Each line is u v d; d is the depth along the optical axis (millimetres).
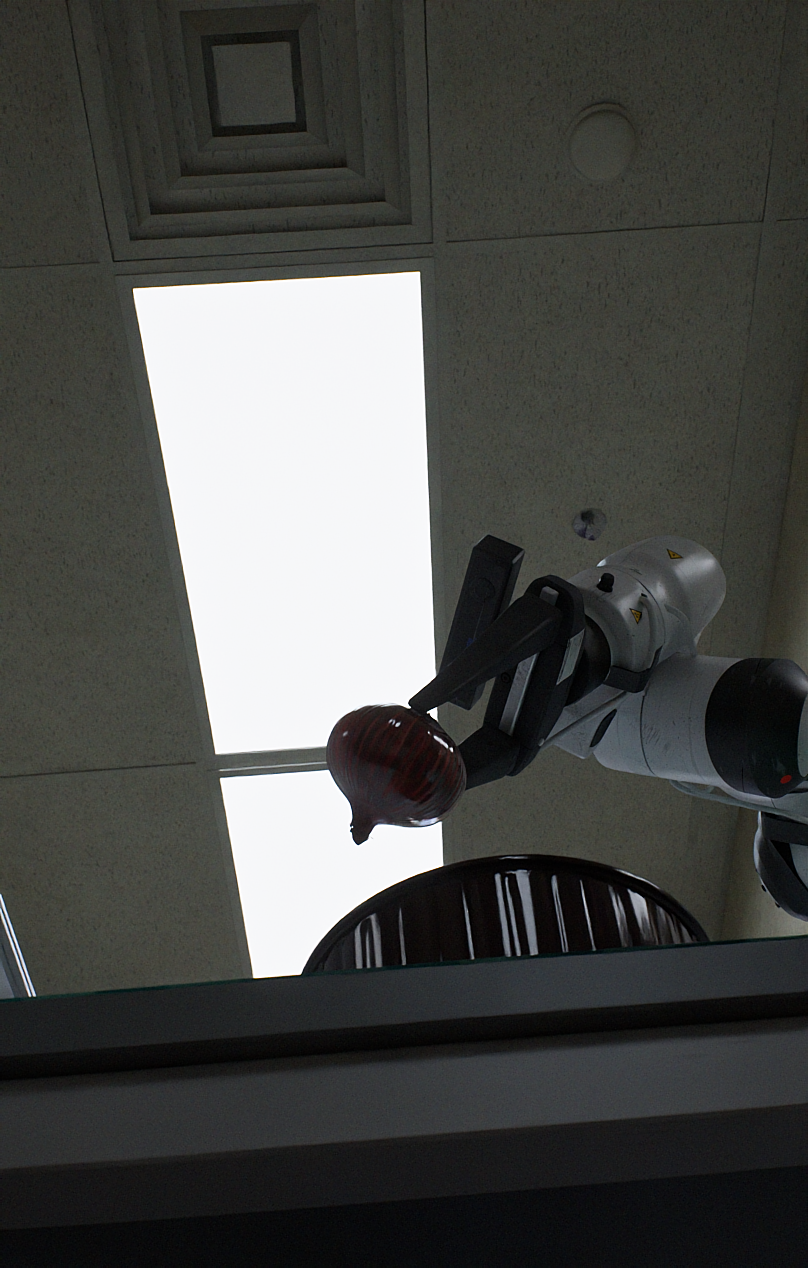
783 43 2189
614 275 2420
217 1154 423
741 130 2276
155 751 3041
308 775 3107
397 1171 433
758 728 892
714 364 2539
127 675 2902
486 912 527
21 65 2143
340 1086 440
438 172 2283
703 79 2221
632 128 2232
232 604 2799
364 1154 426
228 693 2944
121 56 2136
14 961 1650
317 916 3402
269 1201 439
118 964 3465
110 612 2797
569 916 526
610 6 2143
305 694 2959
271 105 2182
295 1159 425
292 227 2340
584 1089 434
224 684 2928
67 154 2233
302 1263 534
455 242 2358
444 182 2294
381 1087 439
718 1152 437
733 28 2175
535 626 781
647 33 2172
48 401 2499
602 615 875
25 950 3414
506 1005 451
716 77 2221
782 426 2626
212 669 2900
